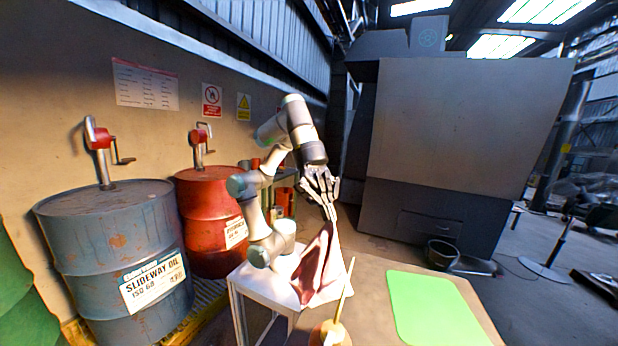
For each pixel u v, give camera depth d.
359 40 1.965
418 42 2.429
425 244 2.087
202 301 1.245
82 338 0.775
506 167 1.561
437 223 1.979
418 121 1.837
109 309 0.678
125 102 0.976
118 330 0.715
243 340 0.716
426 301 0.454
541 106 1.346
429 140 1.829
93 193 0.788
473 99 1.573
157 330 0.832
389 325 0.389
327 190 0.373
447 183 1.835
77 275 0.594
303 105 0.405
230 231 1.295
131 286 0.697
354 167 3.417
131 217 0.681
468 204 1.801
